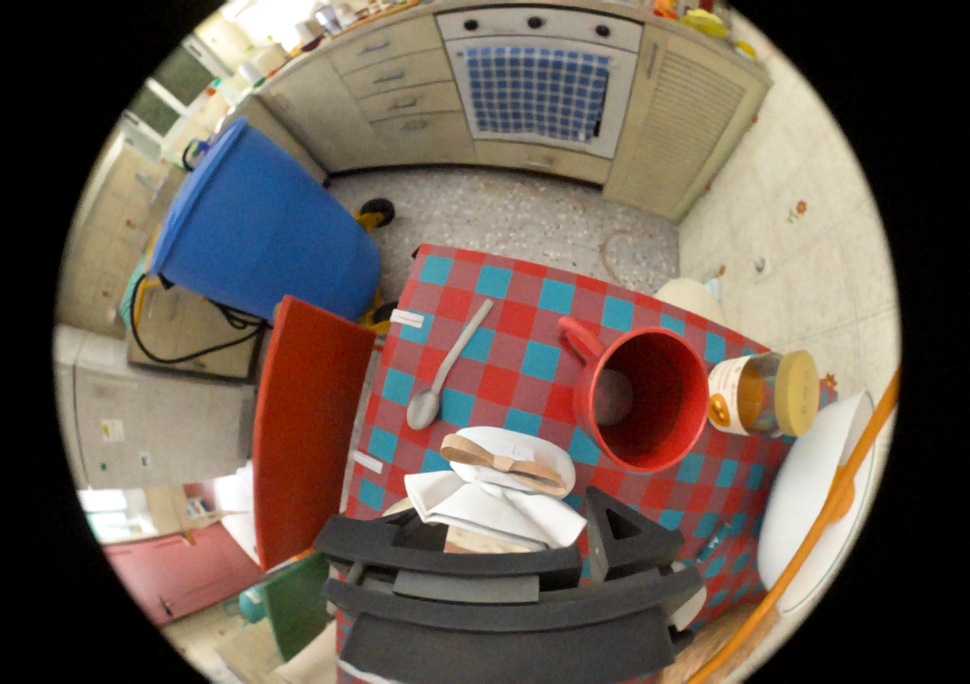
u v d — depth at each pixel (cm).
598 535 7.7
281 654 14.6
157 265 25.2
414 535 7.7
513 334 22.8
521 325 22.8
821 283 16.3
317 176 118.9
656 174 71.6
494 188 111.4
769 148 21.8
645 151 64.0
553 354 21.9
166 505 51.6
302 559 28.9
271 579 20.1
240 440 107.3
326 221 64.9
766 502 12.9
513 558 5.5
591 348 13.9
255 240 44.4
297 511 25.8
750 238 40.6
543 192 106.5
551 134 69.3
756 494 14.3
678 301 52.5
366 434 23.9
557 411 21.1
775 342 31.4
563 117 59.8
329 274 73.1
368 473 23.2
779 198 24.9
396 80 59.4
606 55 34.1
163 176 39.8
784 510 8.0
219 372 92.9
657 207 88.2
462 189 114.6
